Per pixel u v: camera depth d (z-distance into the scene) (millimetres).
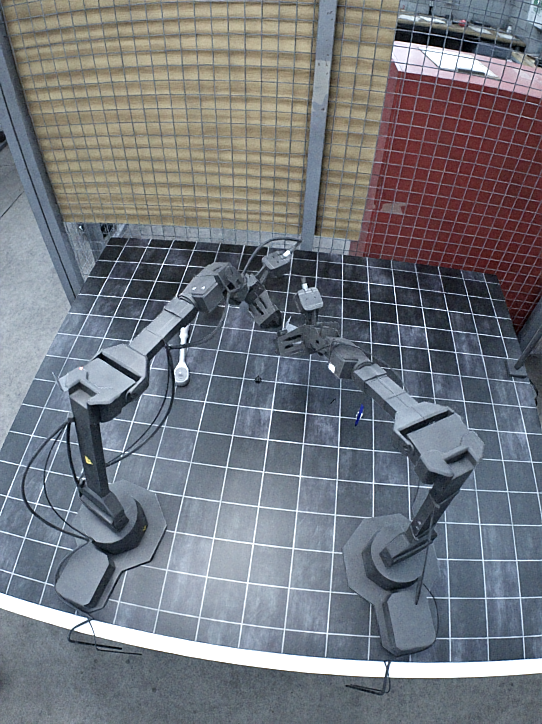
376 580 825
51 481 976
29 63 1248
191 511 947
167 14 1118
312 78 1243
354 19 1081
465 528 918
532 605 798
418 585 835
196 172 1562
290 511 951
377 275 1444
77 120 1421
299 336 949
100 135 1466
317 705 1218
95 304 1344
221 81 1281
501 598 814
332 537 914
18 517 914
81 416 645
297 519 940
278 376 1182
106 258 1487
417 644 723
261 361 1212
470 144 1338
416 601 678
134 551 876
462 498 964
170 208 1702
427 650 757
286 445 1054
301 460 1030
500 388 1162
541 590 817
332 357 781
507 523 920
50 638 1318
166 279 1417
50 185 1640
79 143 1495
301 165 1494
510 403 1131
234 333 1274
